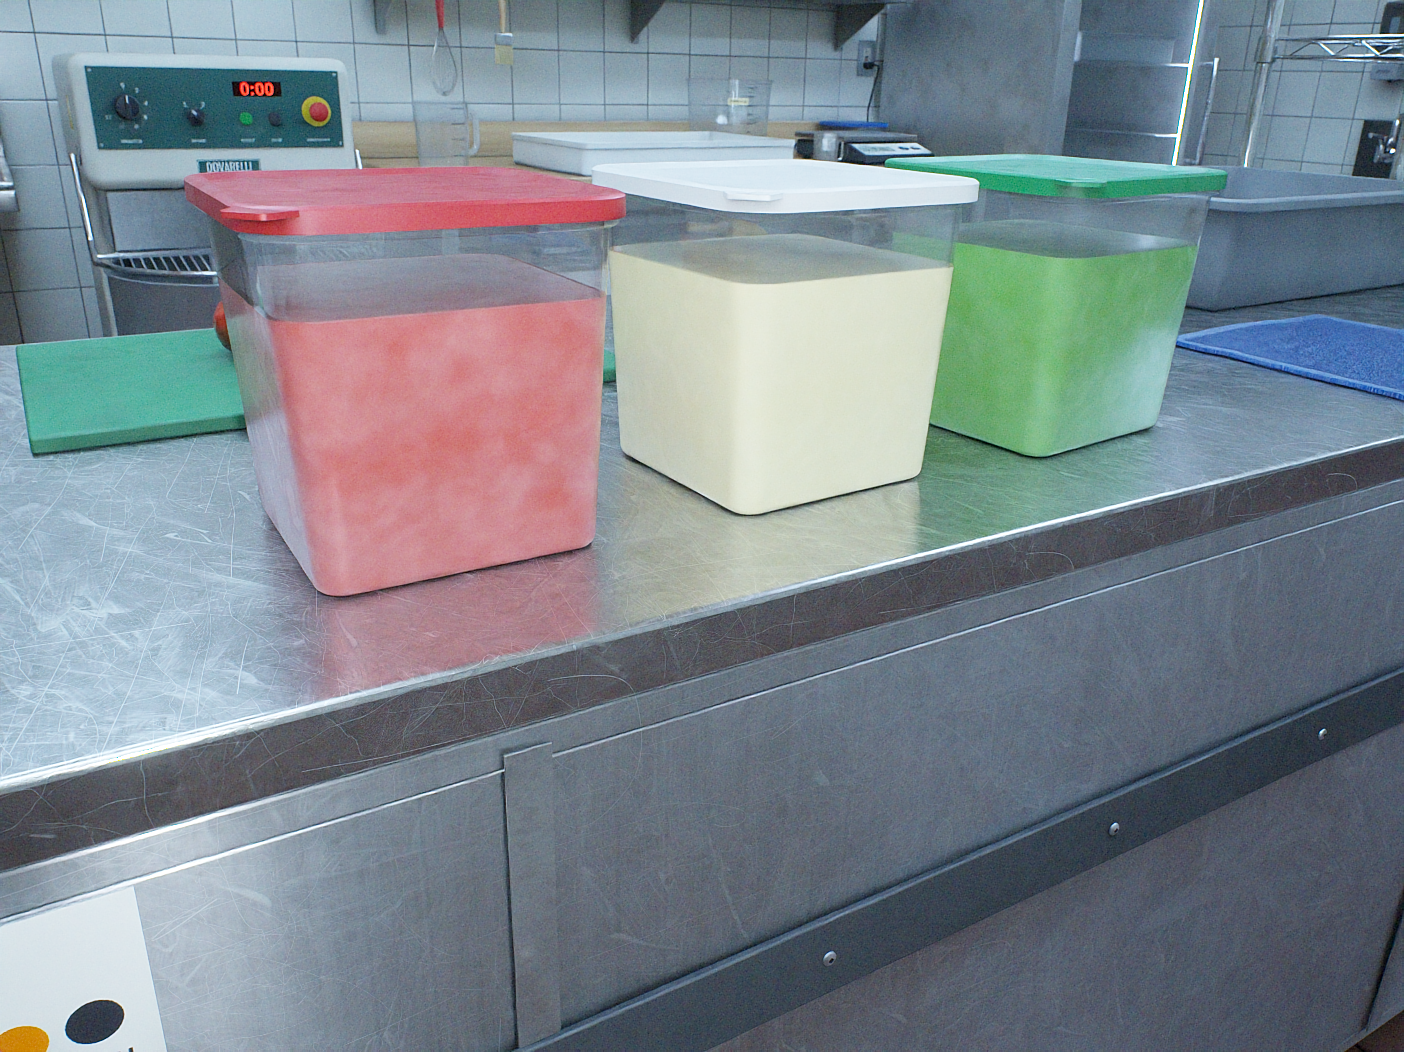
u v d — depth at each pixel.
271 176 0.623
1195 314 1.301
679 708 0.574
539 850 0.550
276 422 0.545
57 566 0.587
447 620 0.539
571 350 0.569
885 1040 0.772
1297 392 0.979
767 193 0.581
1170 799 0.850
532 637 0.525
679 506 0.688
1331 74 3.976
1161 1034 0.997
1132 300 0.781
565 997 0.599
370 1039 0.541
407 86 3.216
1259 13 4.160
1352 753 1.012
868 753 0.663
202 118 2.350
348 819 0.495
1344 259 1.411
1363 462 0.847
